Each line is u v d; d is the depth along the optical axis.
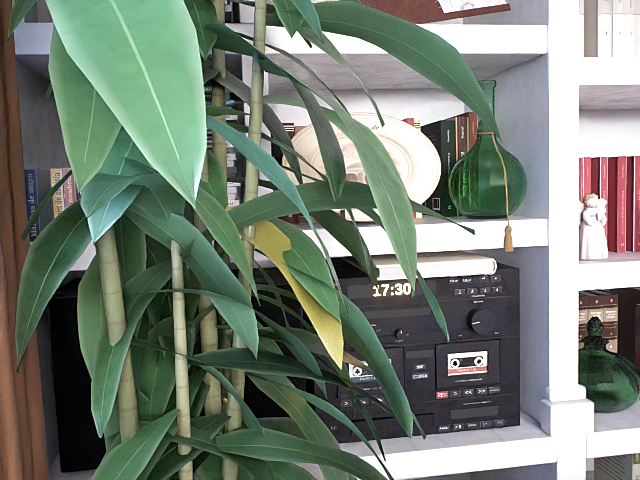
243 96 0.735
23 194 0.656
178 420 0.597
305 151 1.025
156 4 0.336
